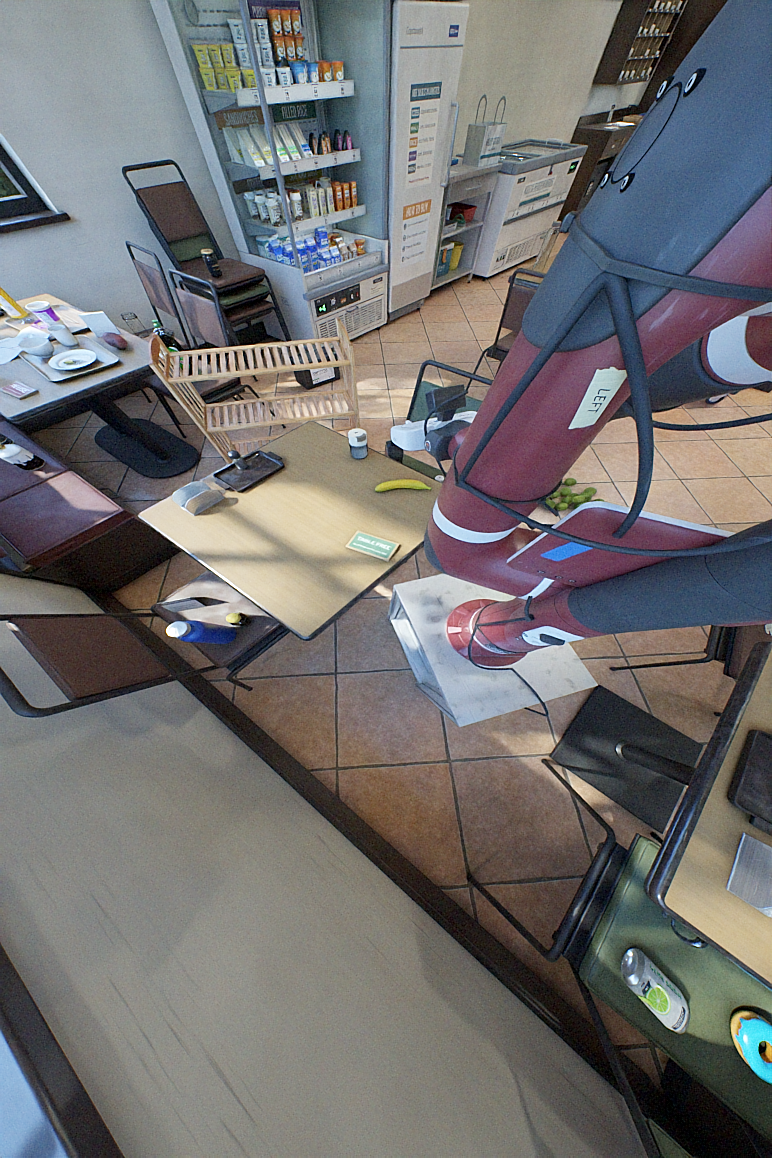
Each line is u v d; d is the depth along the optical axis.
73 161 1.455
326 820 0.964
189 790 0.729
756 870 0.491
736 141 0.083
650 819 1.058
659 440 2.053
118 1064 0.331
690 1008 0.592
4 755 0.540
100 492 1.272
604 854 0.734
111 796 0.595
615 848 0.738
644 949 0.627
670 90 0.092
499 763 1.155
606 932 0.643
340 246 2.150
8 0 1.133
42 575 1.173
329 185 1.945
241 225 1.921
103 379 1.199
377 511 0.883
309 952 0.565
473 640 0.633
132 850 0.532
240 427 1.289
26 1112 0.271
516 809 1.088
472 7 2.044
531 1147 0.507
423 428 0.567
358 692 1.275
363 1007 0.538
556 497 1.765
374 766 1.150
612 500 1.794
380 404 2.232
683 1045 0.570
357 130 1.826
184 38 1.354
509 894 0.982
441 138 1.935
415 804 1.094
